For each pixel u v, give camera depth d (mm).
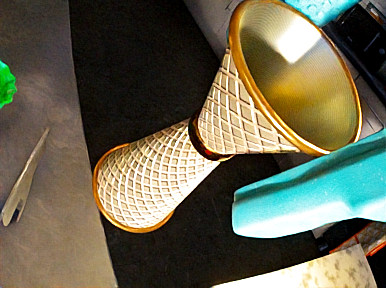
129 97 1945
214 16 2965
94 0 2512
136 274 1247
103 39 2201
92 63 1965
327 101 94
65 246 251
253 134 79
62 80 374
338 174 60
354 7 2003
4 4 402
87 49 2030
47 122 323
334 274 507
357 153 59
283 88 103
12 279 204
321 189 63
